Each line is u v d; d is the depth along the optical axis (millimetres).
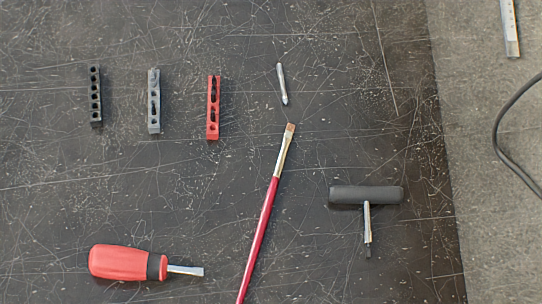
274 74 1333
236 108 1313
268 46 1349
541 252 1245
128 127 1300
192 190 1269
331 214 1260
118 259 1201
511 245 1248
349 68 1339
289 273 1229
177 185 1271
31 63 1333
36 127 1298
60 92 1318
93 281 1221
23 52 1339
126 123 1302
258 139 1297
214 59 1340
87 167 1278
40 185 1268
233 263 1233
